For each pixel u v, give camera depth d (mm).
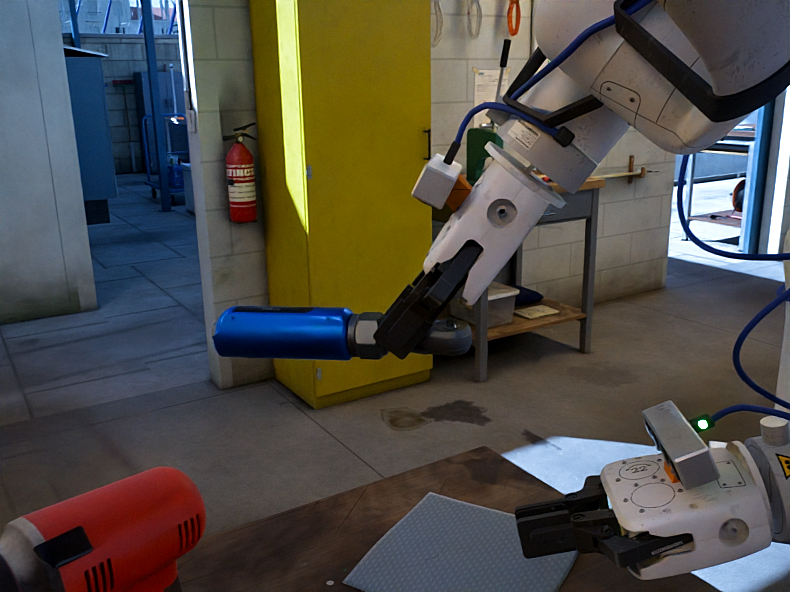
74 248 4456
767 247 5488
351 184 2960
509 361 3624
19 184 4227
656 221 4652
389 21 2890
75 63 4528
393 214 3094
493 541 754
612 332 4007
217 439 2886
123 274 5444
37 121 4204
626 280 4627
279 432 2934
